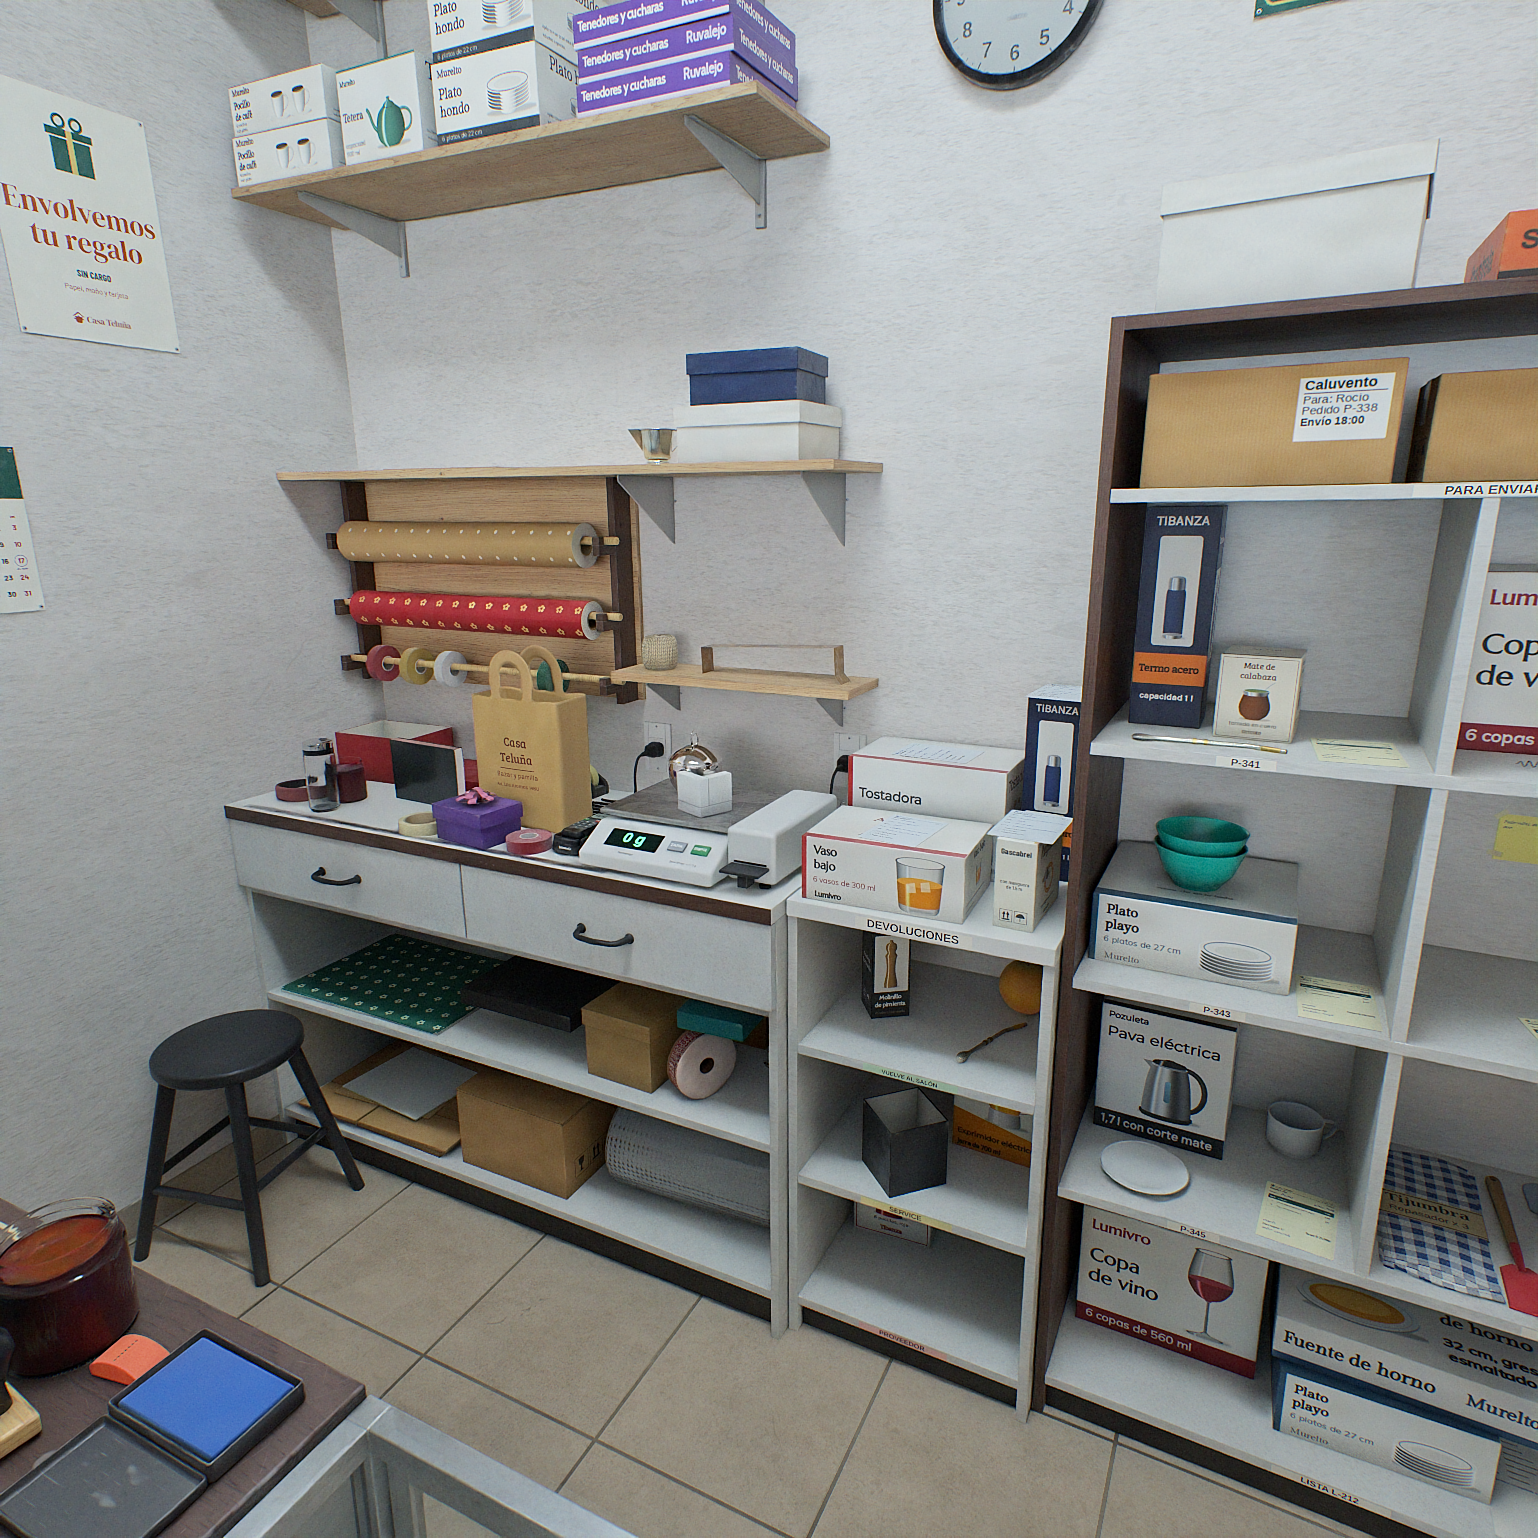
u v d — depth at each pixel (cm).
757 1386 186.1
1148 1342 185.2
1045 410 179.0
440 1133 239.7
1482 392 124.6
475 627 232.8
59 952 205.6
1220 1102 173.1
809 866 173.6
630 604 224.7
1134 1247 182.1
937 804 183.7
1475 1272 149.7
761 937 173.7
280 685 243.1
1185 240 133.7
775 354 178.2
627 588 223.0
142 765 216.0
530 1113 219.3
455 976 252.0
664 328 208.8
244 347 226.2
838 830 175.2
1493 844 163.0
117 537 206.5
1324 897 176.0
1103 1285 186.7
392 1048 277.0
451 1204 234.6
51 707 199.1
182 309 213.4
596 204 209.4
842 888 171.9
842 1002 197.3
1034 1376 182.4
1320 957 165.6
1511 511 152.2
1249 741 149.1
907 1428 177.7
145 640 213.6
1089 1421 178.8
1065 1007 160.6
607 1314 202.6
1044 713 177.2
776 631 213.3
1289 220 127.6
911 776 184.8
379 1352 194.6
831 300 191.8
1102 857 174.1
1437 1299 145.8
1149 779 184.6
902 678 202.9
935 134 176.9
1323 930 175.9
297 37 230.3
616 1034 203.6
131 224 202.6
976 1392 184.7
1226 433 136.2
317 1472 68.5
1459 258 149.0
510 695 221.7
